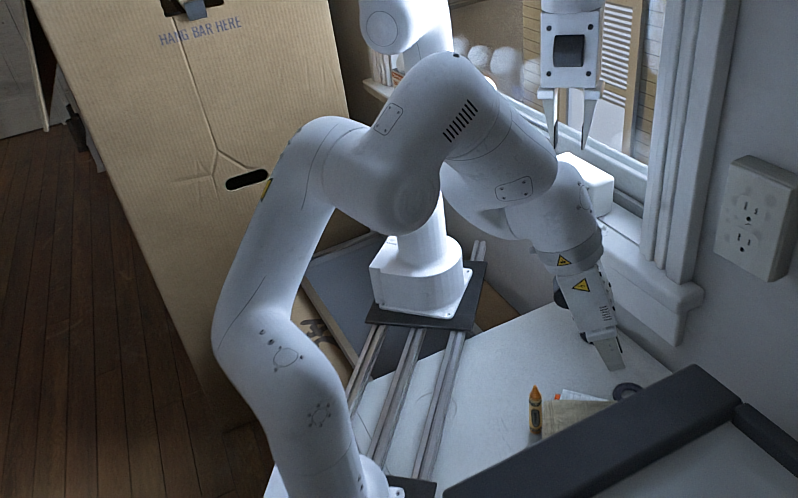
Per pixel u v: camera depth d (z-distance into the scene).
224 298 0.592
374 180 0.483
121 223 2.779
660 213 0.782
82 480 1.609
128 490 1.563
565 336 0.935
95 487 1.585
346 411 0.559
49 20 1.066
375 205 0.486
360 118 1.904
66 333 2.150
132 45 1.137
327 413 0.524
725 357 0.781
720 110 0.657
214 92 1.237
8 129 3.946
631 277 0.832
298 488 0.569
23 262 2.607
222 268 1.430
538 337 0.941
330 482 0.567
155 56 1.162
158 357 1.976
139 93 1.180
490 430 0.811
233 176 1.336
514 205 0.619
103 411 1.809
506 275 1.304
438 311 0.975
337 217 1.498
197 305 1.450
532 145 0.567
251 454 1.604
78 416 1.805
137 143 1.222
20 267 2.575
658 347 0.902
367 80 1.609
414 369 0.921
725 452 0.555
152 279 2.361
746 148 0.648
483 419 0.827
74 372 1.971
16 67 3.807
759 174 0.613
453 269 0.956
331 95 1.346
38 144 3.801
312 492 0.569
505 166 0.556
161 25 1.141
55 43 1.085
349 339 1.228
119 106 1.177
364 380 0.905
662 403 0.585
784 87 0.586
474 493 0.533
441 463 0.779
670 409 0.578
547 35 0.703
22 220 2.944
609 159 0.962
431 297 0.963
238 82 1.248
